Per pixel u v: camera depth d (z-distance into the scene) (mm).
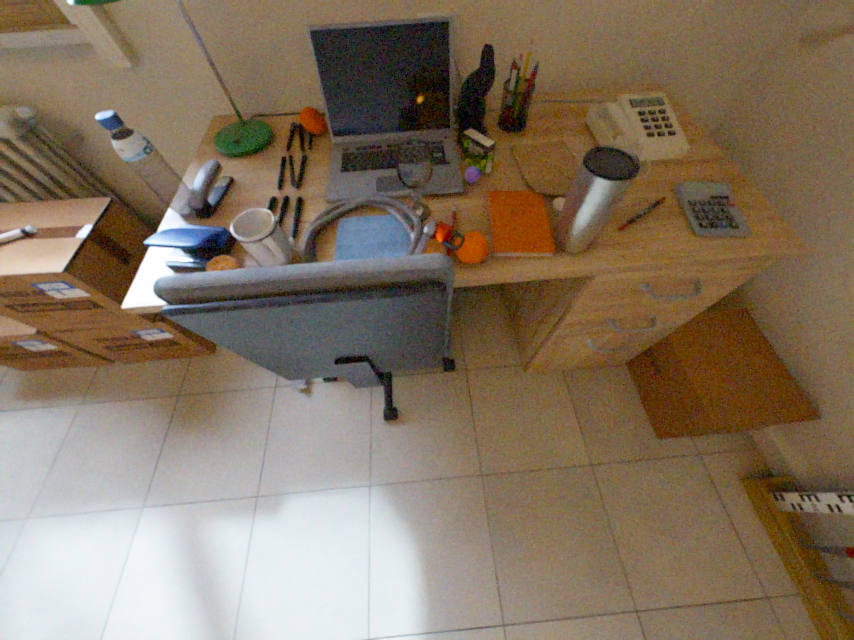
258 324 467
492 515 1033
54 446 1177
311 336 527
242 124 859
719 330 1048
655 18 876
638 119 780
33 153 936
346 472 1108
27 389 1292
